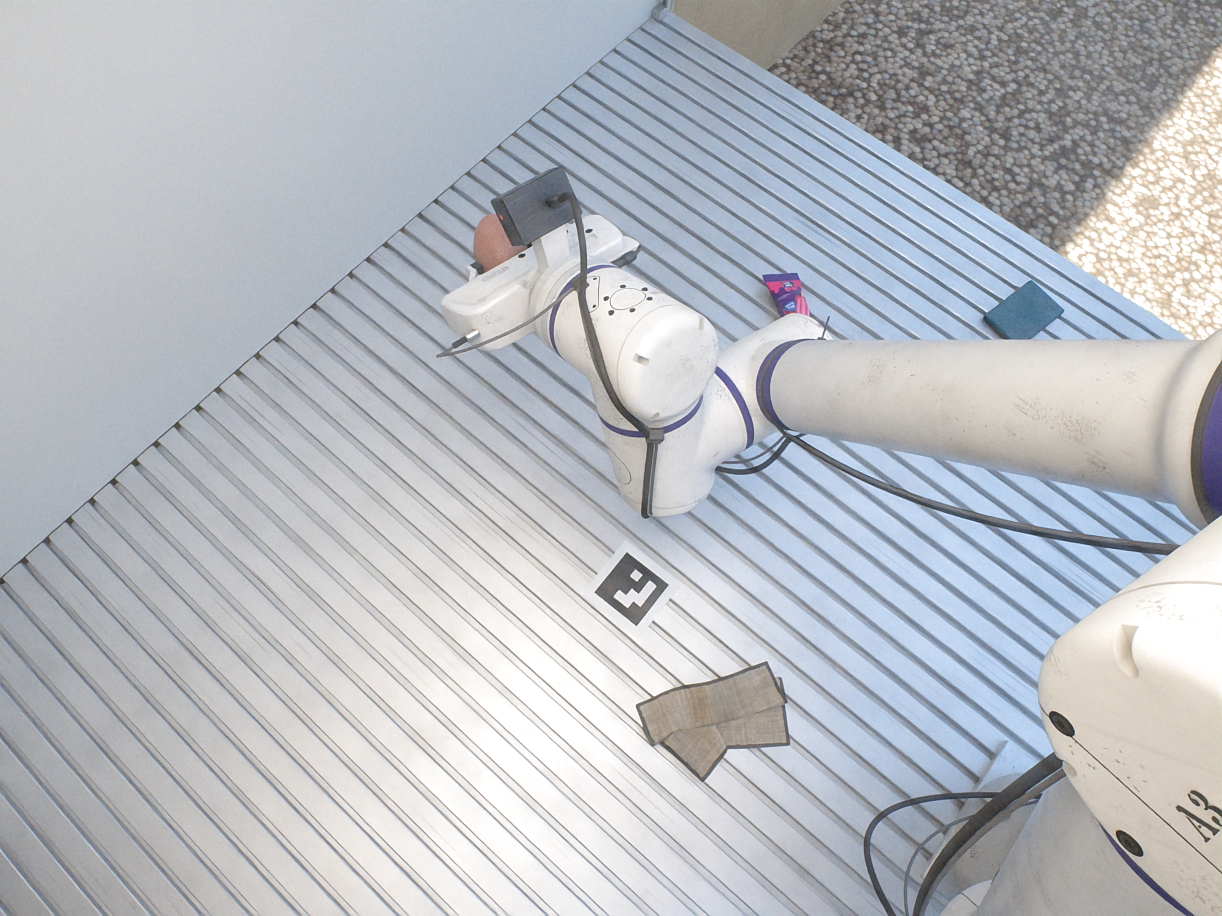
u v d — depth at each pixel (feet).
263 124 2.847
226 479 3.426
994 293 3.879
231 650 3.164
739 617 3.260
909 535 3.407
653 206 4.042
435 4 3.134
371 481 3.439
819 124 4.248
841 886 2.901
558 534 3.372
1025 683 3.187
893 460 3.534
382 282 3.812
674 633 3.230
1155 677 0.680
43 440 2.966
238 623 3.201
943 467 3.528
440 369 3.646
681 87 4.320
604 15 4.131
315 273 3.626
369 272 3.831
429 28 3.194
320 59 2.861
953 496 3.483
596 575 3.310
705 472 2.494
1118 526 3.445
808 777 3.038
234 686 3.110
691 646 3.212
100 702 3.073
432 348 3.686
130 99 2.383
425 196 3.919
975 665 3.209
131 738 3.028
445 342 3.699
